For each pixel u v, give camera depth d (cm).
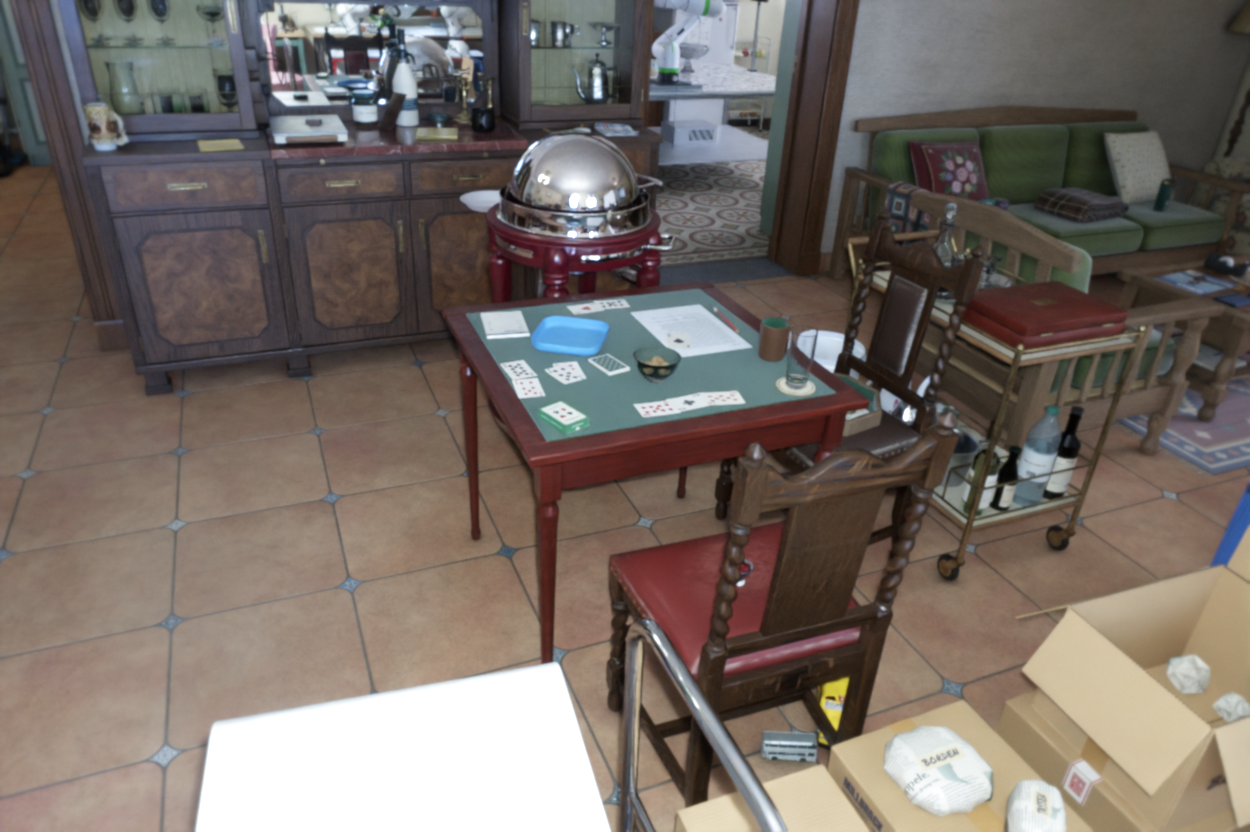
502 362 205.6
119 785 184.9
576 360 208.5
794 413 190.4
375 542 261.1
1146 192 483.6
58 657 215.5
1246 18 504.1
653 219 276.8
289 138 309.4
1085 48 493.2
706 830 135.8
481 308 233.9
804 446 231.2
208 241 314.9
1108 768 156.2
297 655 219.8
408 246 344.3
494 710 95.3
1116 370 298.7
